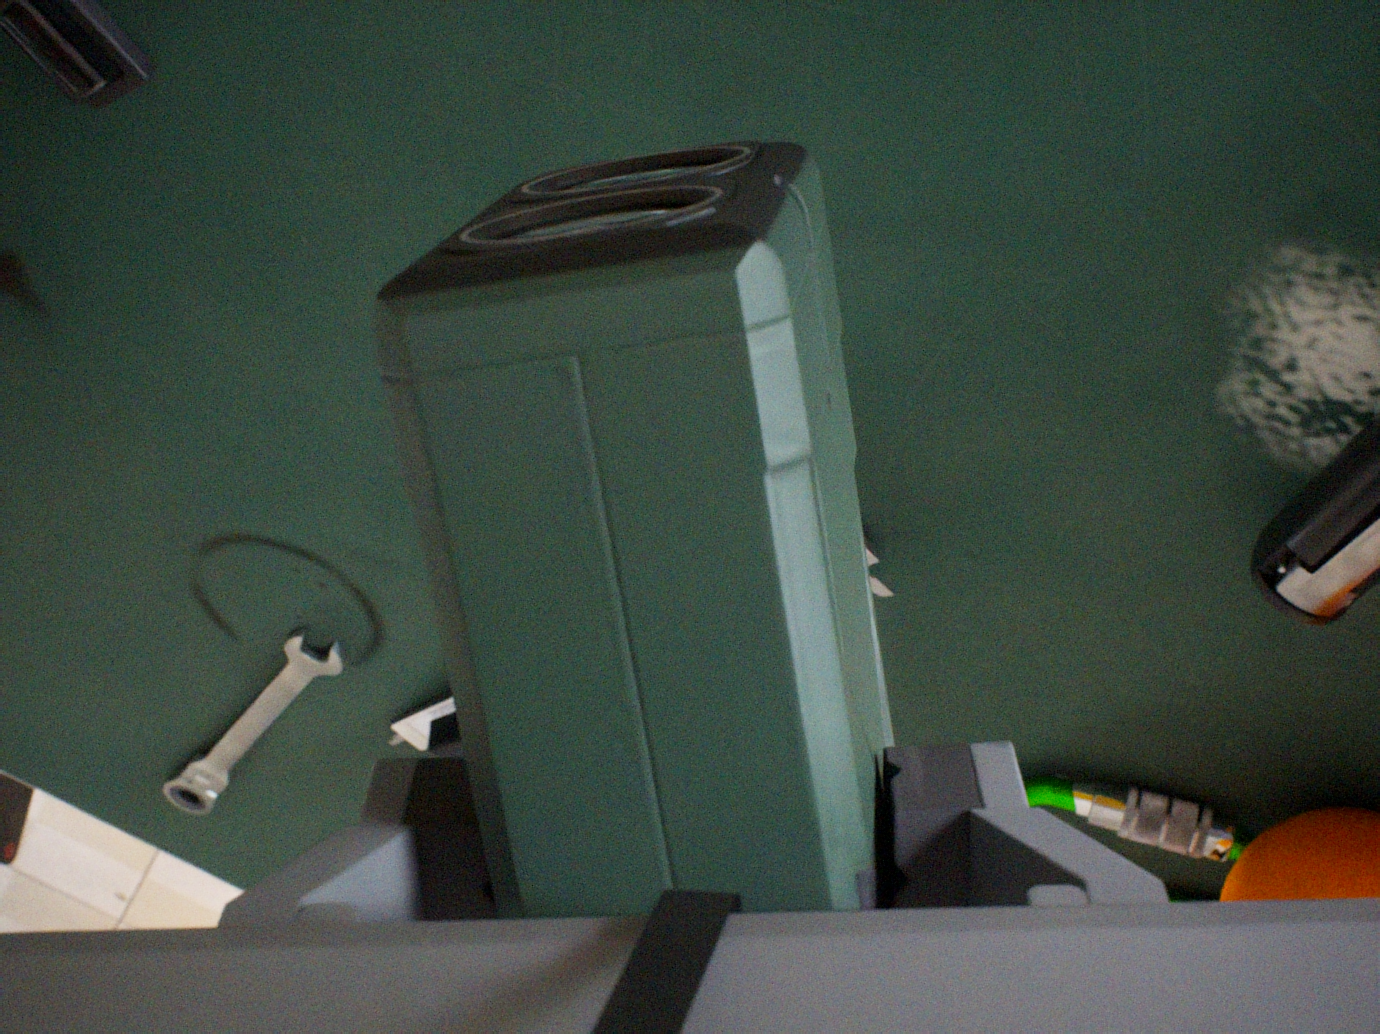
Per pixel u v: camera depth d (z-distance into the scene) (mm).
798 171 254
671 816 223
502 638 219
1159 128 537
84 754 926
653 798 222
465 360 211
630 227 212
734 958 196
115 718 896
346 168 628
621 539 215
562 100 586
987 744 248
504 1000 192
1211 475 617
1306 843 671
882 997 190
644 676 219
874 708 263
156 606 826
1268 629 657
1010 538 660
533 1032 188
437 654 794
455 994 193
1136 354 592
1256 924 198
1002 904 234
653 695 219
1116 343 592
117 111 638
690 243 208
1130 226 561
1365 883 656
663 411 210
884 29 539
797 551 215
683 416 210
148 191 659
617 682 219
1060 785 727
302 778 887
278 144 629
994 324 599
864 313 610
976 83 543
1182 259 564
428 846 238
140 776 926
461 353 211
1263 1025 185
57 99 642
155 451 754
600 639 218
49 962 200
